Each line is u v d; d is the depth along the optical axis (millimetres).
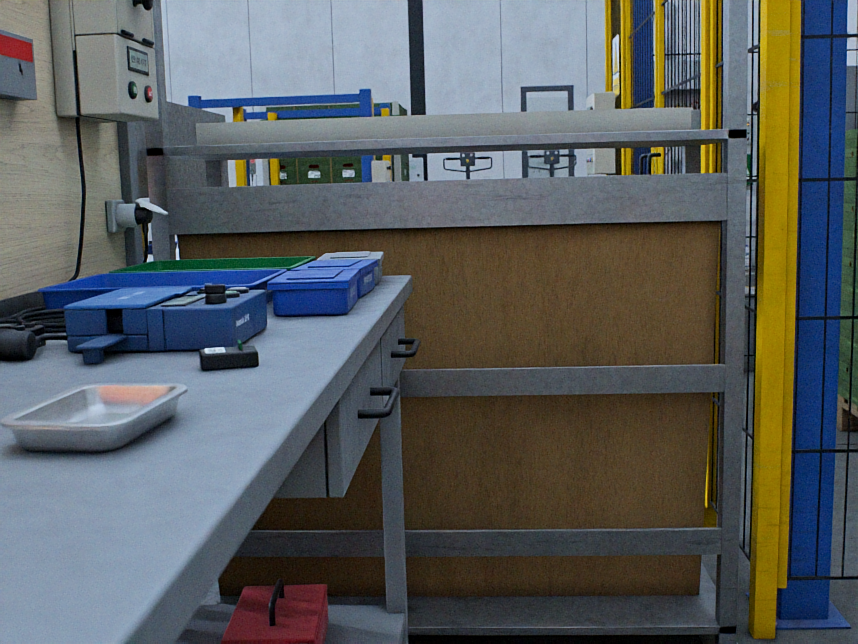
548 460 2220
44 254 1587
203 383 934
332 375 962
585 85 11028
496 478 2241
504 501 2257
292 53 11185
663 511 2242
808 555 2288
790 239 2114
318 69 11193
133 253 1949
